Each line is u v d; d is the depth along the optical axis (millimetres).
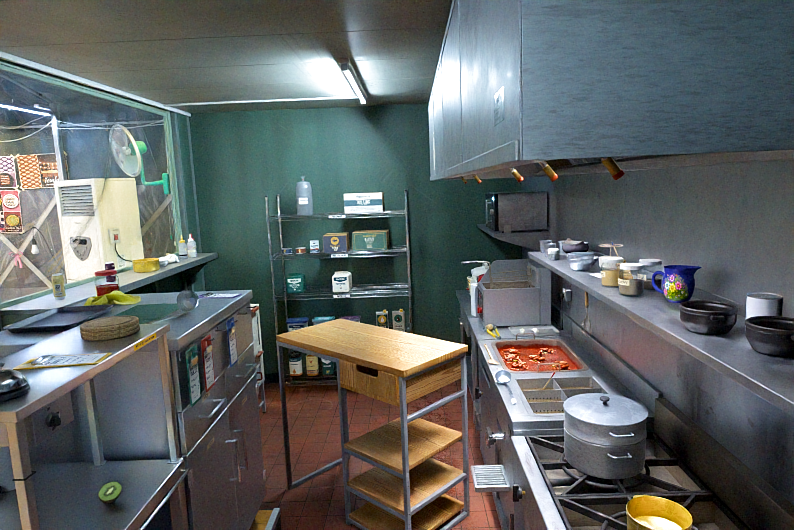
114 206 4509
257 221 5020
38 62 2861
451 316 5133
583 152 715
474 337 3600
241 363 2371
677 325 1584
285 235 5037
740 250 1669
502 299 3662
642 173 2351
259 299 5129
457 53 1521
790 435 1475
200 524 1870
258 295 5123
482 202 4972
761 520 1544
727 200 1727
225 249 5062
